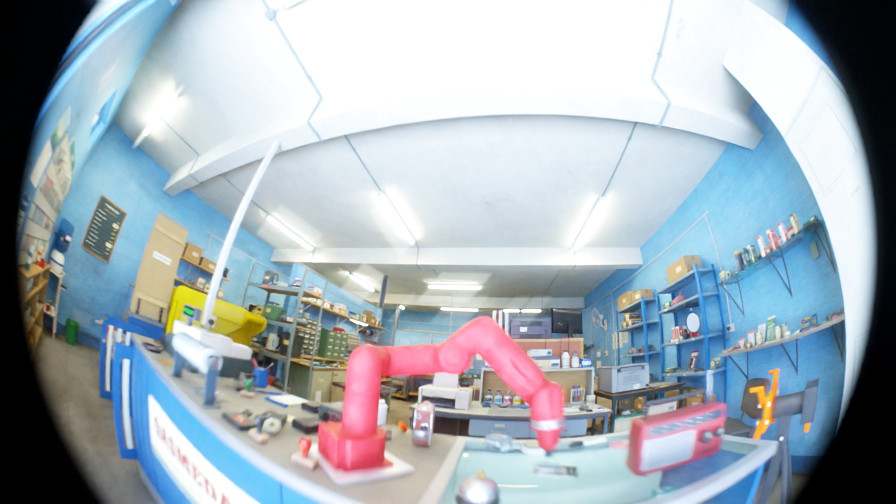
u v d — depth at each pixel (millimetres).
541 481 576
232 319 1428
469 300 6752
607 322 4498
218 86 1298
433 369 619
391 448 566
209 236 3169
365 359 503
